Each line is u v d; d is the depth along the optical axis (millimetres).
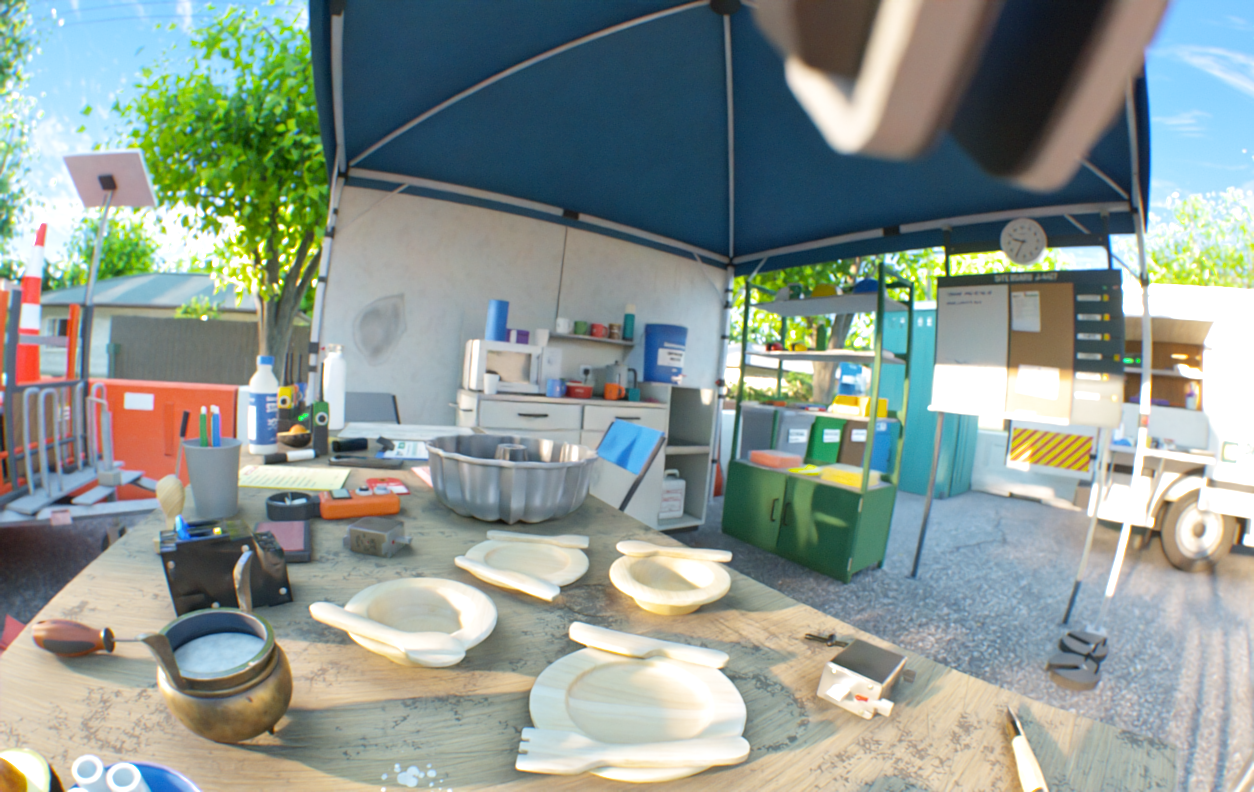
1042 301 1643
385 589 299
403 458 897
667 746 195
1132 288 2139
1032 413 1669
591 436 2391
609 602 396
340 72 1143
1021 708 207
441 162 2233
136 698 116
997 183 1731
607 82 1964
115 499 959
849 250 2729
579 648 314
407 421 2407
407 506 597
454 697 233
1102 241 1356
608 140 2333
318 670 219
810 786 178
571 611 371
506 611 355
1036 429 2919
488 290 2604
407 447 1013
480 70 1713
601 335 2852
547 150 2326
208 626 159
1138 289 2154
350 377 2203
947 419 4225
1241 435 1285
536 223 2725
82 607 147
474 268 2540
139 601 196
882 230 2458
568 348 2852
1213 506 1445
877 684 232
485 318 2534
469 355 2287
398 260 2282
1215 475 1458
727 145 2524
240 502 466
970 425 4466
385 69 1356
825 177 2371
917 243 2315
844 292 2651
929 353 4426
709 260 3559
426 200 2322
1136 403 2128
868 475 2102
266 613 260
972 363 1975
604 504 738
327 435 831
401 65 1380
